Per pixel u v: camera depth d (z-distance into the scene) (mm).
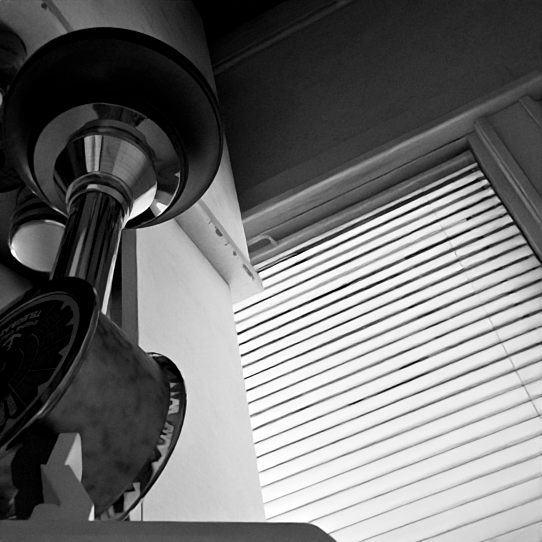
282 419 939
